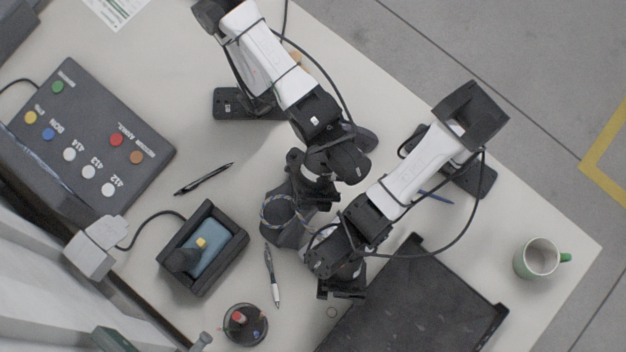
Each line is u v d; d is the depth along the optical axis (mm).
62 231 1687
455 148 1196
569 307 2468
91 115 1619
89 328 902
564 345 2439
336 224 1363
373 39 2682
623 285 2482
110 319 1106
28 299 761
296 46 1300
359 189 1617
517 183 1619
